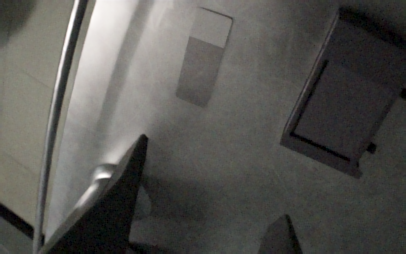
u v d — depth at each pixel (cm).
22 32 144.8
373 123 24.2
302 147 26.8
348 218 32.0
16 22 143.1
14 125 177.5
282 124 29.3
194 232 39.2
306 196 32.2
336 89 24.1
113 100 33.3
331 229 33.3
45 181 35.9
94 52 31.2
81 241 9.8
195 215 37.7
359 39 21.5
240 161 32.4
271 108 28.9
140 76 31.1
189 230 39.2
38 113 166.5
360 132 25.0
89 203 34.5
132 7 28.0
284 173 31.6
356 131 25.1
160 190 37.4
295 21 24.8
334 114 25.0
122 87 32.2
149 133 34.0
